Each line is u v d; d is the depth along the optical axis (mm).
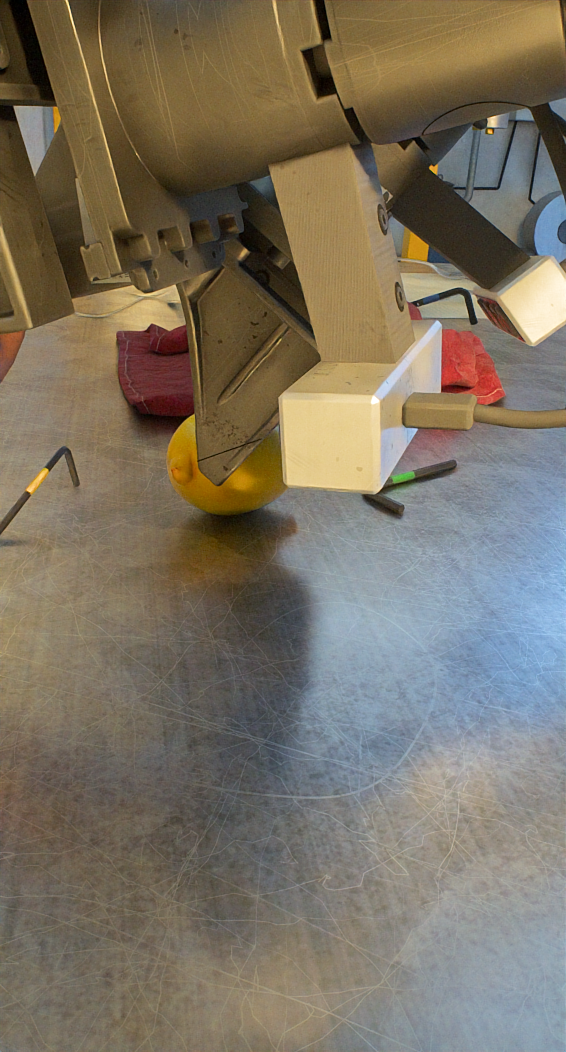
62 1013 172
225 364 349
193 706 266
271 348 342
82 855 210
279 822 223
